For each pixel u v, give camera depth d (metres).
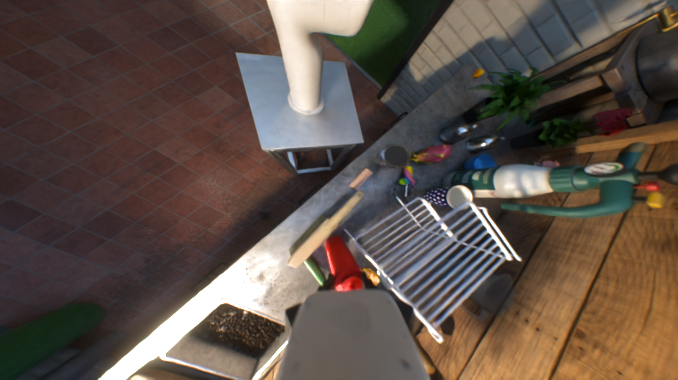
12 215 0.799
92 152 0.887
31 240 0.815
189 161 1.011
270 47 1.167
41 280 0.822
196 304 0.289
